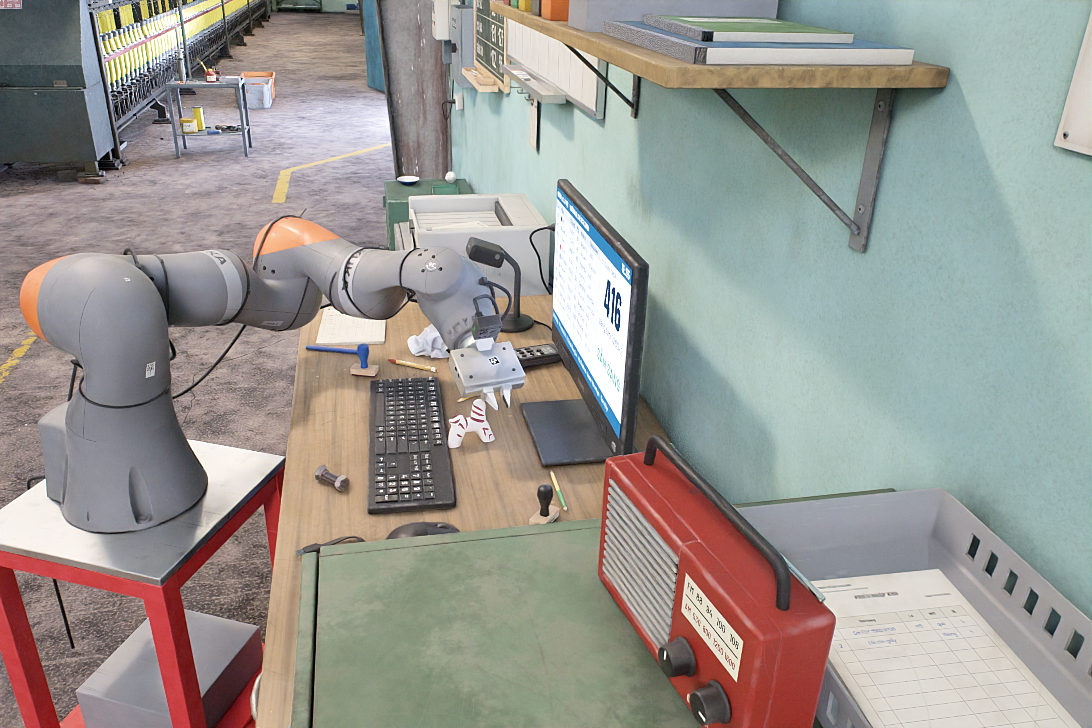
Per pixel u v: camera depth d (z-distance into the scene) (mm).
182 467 1505
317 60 12776
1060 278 671
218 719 1700
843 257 973
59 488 1509
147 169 6420
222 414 3117
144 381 1387
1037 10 676
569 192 1534
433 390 1671
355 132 7907
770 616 535
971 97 755
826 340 1021
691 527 616
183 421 3064
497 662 661
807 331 1064
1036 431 705
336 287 1613
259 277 1630
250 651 1784
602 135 1895
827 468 1037
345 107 9118
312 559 772
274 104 9171
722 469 1354
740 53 746
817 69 749
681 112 1428
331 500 1364
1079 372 659
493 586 740
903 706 621
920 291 842
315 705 619
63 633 2114
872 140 892
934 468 838
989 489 764
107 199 5651
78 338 1318
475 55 3638
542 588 739
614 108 1795
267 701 998
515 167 2971
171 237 4962
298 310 1710
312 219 5362
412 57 4792
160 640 1406
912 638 684
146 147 7101
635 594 678
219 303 1529
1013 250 718
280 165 6649
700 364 1417
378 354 1857
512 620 703
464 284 1504
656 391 1645
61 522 1467
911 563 777
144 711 1605
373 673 648
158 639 1406
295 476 1422
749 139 1187
